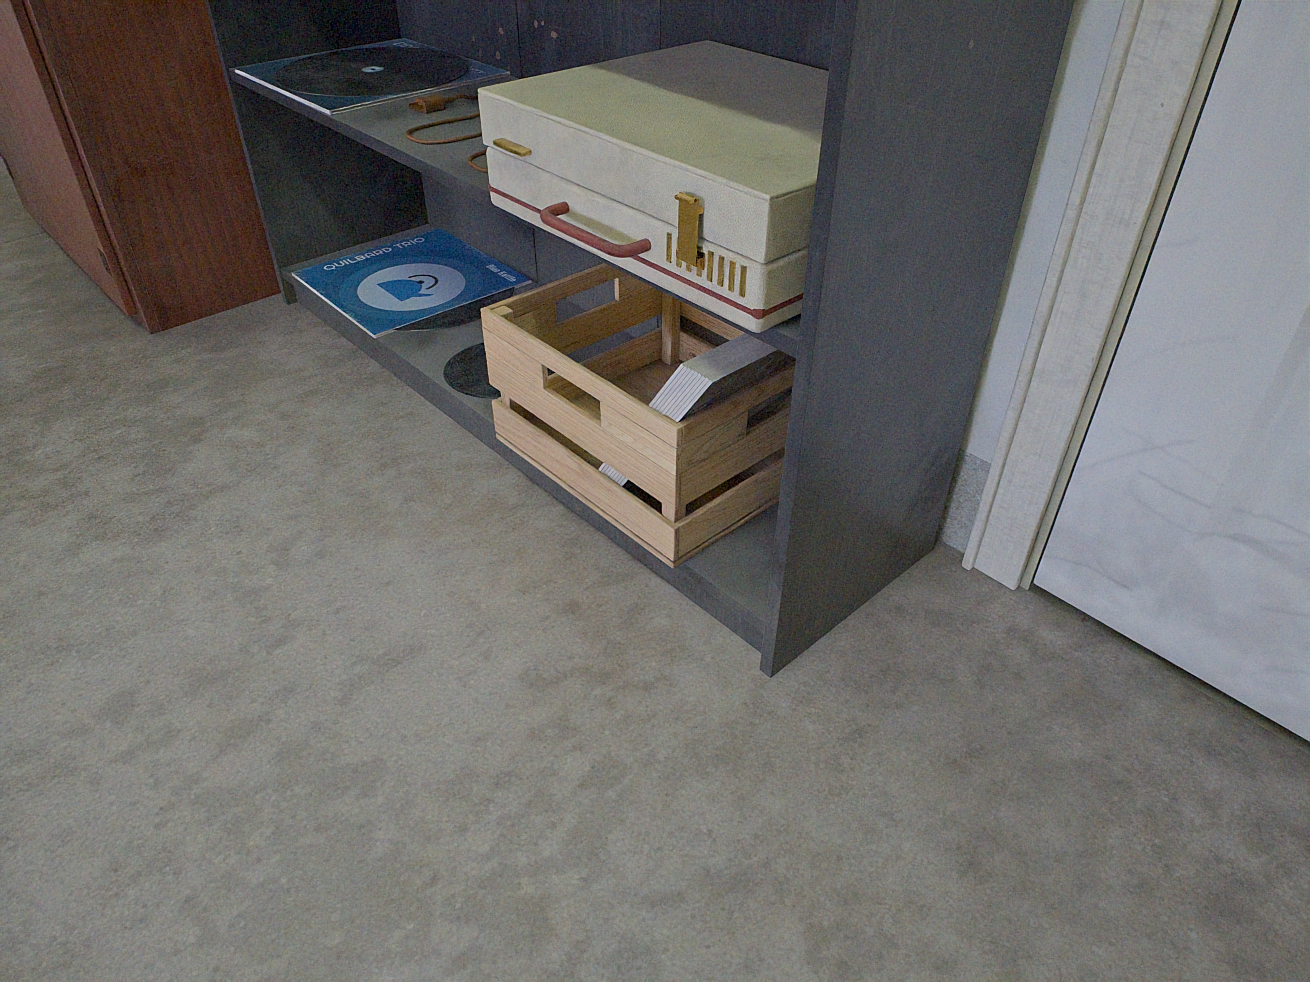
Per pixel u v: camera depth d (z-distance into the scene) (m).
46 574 1.156
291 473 1.328
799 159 0.771
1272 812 0.914
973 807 0.916
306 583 1.151
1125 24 0.784
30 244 1.945
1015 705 1.018
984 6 0.714
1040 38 0.796
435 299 1.589
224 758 0.947
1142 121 0.817
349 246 1.768
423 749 0.961
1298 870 0.865
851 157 0.686
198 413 1.446
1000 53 0.762
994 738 0.982
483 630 1.094
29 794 0.909
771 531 1.129
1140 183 0.841
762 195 0.709
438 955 0.794
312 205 1.678
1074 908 0.835
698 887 0.847
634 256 0.855
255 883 0.842
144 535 1.217
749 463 1.081
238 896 0.831
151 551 1.193
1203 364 0.883
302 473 1.328
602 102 0.893
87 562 1.174
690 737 0.978
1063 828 0.899
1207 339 0.870
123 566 1.170
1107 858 0.874
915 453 1.029
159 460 1.348
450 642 1.078
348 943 0.800
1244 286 0.826
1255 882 0.855
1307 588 0.904
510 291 1.622
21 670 1.033
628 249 0.817
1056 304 0.953
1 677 1.024
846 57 0.634
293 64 1.466
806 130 0.833
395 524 1.243
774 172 0.745
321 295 1.596
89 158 1.445
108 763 0.939
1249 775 0.948
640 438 1.006
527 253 1.637
